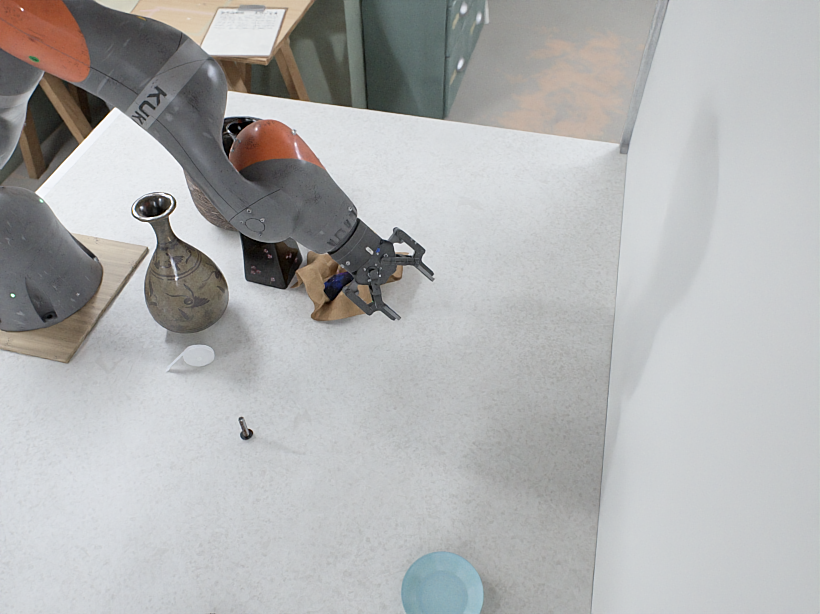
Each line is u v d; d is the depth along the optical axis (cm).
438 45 274.3
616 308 133.5
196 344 131.2
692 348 68.0
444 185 160.9
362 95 296.1
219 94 91.4
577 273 141.9
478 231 150.5
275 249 132.9
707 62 87.6
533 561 103.3
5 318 130.8
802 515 37.2
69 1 81.1
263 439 117.5
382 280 110.1
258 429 118.8
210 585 101.7
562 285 139.7
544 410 120.5
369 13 271.8
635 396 94.8
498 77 332.9
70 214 156.2
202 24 219.0
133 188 161.9
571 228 150.7
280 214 94.6
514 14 374.0
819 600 33.6
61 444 117.5
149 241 150.0
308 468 113.9
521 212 154.4
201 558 104.3
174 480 112.8
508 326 133.0
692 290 72.6
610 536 94.1
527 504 109.2
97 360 129.1
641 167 135.2
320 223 100.3
